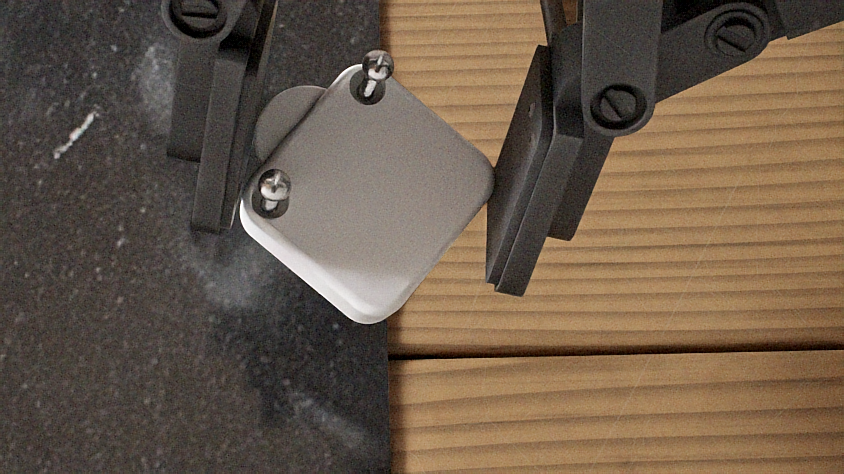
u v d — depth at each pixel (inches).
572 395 11.90
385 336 12.02
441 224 9.77
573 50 8.73
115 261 12.25
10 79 12.98
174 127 9.00
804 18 8.22
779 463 11.70
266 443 11.61
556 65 8.93
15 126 12.78
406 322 12.14
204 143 8.68
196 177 12.60
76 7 13.31
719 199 12.69
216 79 8.33
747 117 13.05
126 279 12.18
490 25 13.40
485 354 12.23
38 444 11.57
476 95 13.08
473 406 11.85
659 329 12.18
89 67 13.05
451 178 9.84
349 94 9.82
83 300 12.10
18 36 13.17
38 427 11.63
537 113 8.83
